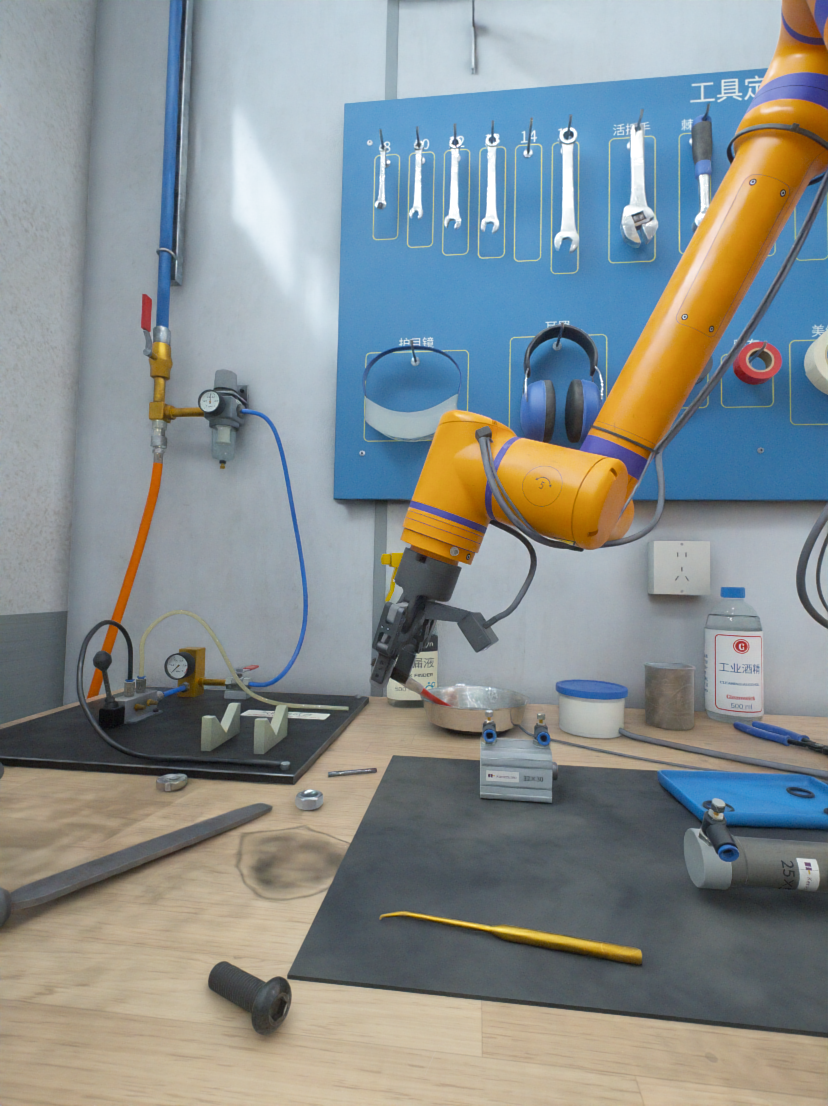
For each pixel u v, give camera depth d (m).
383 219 0.942
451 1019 0.241
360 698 0.853
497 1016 0.244
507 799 0.478
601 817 0.449
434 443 0.637
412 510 0.637
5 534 0.876
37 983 0.258
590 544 0.554
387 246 0.939
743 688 0.770
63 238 0.988
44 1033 0.230
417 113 0.944
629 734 0.688
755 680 0.771
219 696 0.846
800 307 0.856
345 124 0.959
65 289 0.995
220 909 0.318
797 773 0.575
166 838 0.385
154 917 0.309
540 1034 0.234
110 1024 0.235
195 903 0.324
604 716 0.690
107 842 0.395
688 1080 0.214
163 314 0.955
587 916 0.314
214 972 0.254
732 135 0.881
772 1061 0.223
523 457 0.572
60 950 0.281
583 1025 0.240
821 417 0.845
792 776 0.527
